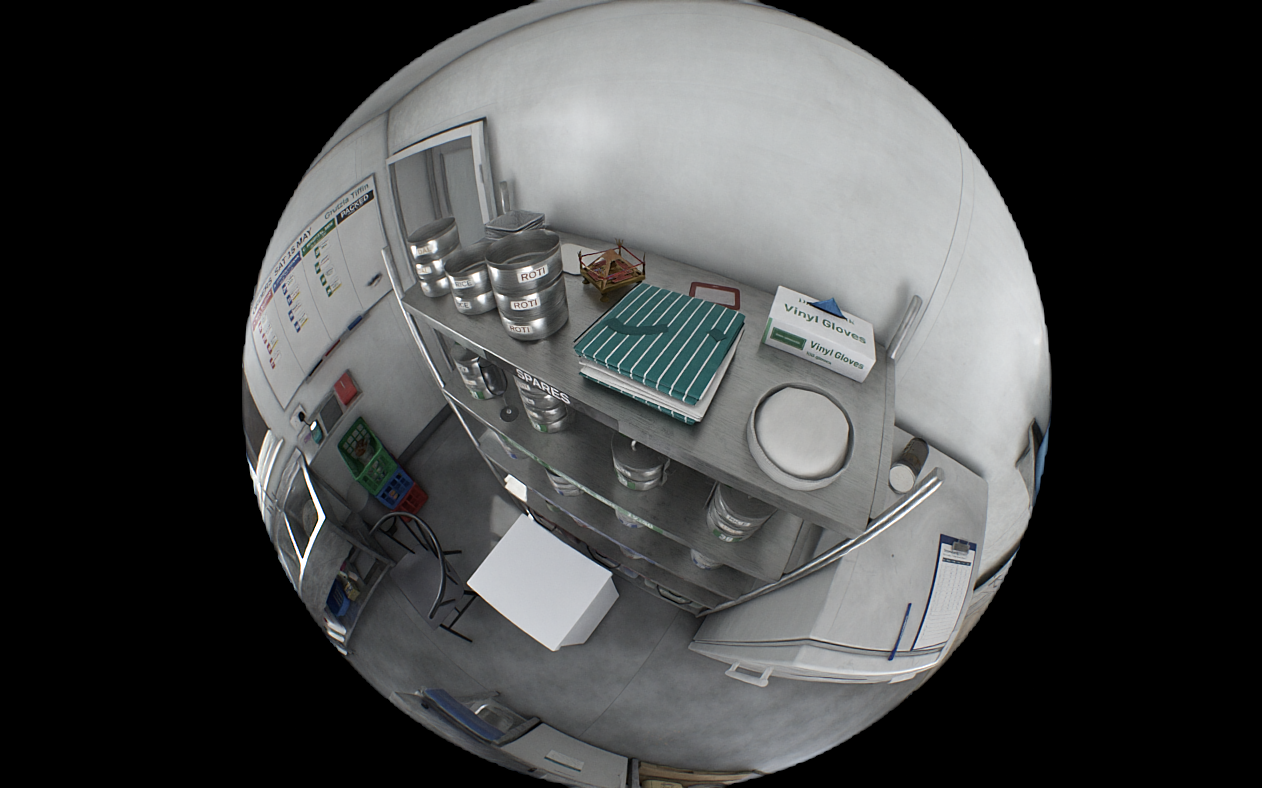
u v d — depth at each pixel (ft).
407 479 5.796
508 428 2.995
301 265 2.686
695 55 1.312
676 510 2.570
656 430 1.627
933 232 1.362
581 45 1.445
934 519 1.809
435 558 4.440
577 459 2.831
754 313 2.230
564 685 4.265
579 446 2.912
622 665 4.674
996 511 1.974
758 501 2.034
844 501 1.378
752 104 1.481
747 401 1.750
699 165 2.017
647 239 2.692
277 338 2.595
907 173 1.214
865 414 1.708
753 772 1.858
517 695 3.914
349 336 4.401
